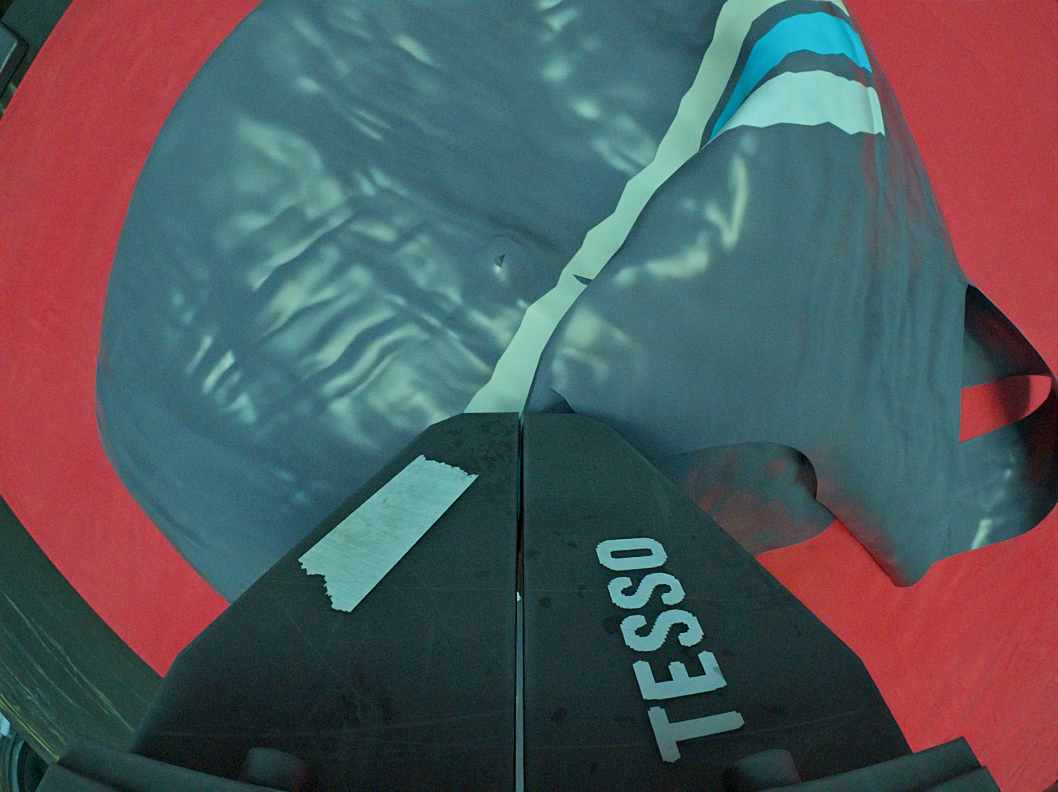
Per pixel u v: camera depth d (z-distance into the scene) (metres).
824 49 0.082
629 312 0.096
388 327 0.119
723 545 0.061
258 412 0.121
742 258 0.091
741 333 0.101
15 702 0.224
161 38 0.176
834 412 0.122
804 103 0.083
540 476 0.075
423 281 0.118
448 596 0.053
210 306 0.118
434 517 0.065
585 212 0.128
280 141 0.112
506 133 0.126
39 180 0.185
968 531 0.184
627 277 0.093
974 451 0.184
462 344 0.118
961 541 0.185
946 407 0.138
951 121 0.171
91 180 0.184
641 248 0.092
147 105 0.180
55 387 0.195
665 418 0.106
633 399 0.104
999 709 0.200
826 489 0.142
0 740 0.508
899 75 0.170
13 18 0.175
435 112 0.121
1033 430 0.174
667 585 0.055
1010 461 0.180
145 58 0.178
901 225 0.112
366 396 0.120
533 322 0.117
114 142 0.182
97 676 0.214
